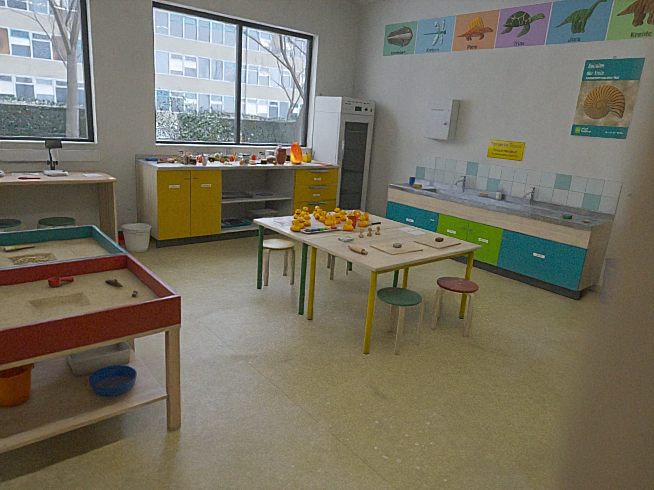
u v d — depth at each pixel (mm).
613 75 4159
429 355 2997
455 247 3359
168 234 4799
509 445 2194
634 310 123
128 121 4889
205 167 4846
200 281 3982
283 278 4209
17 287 2126
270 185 6074
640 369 123
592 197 4410
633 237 121
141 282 2301
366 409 2385
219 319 3285
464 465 2041
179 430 2125
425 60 5706
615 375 128
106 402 2001
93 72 4571
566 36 4426
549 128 4651
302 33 6092
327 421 2267
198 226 4994
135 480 1824
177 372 2061
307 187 5818
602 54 4215
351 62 6596
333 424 2248
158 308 1921
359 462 2011
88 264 2348
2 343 1585
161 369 2607
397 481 1920
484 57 5103
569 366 2992
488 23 5016
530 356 3087
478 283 4478
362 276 4426
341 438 2154
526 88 4784
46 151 4436
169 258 4524
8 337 1592
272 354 2861
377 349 3025
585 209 4476
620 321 125
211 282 3978
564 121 4533
